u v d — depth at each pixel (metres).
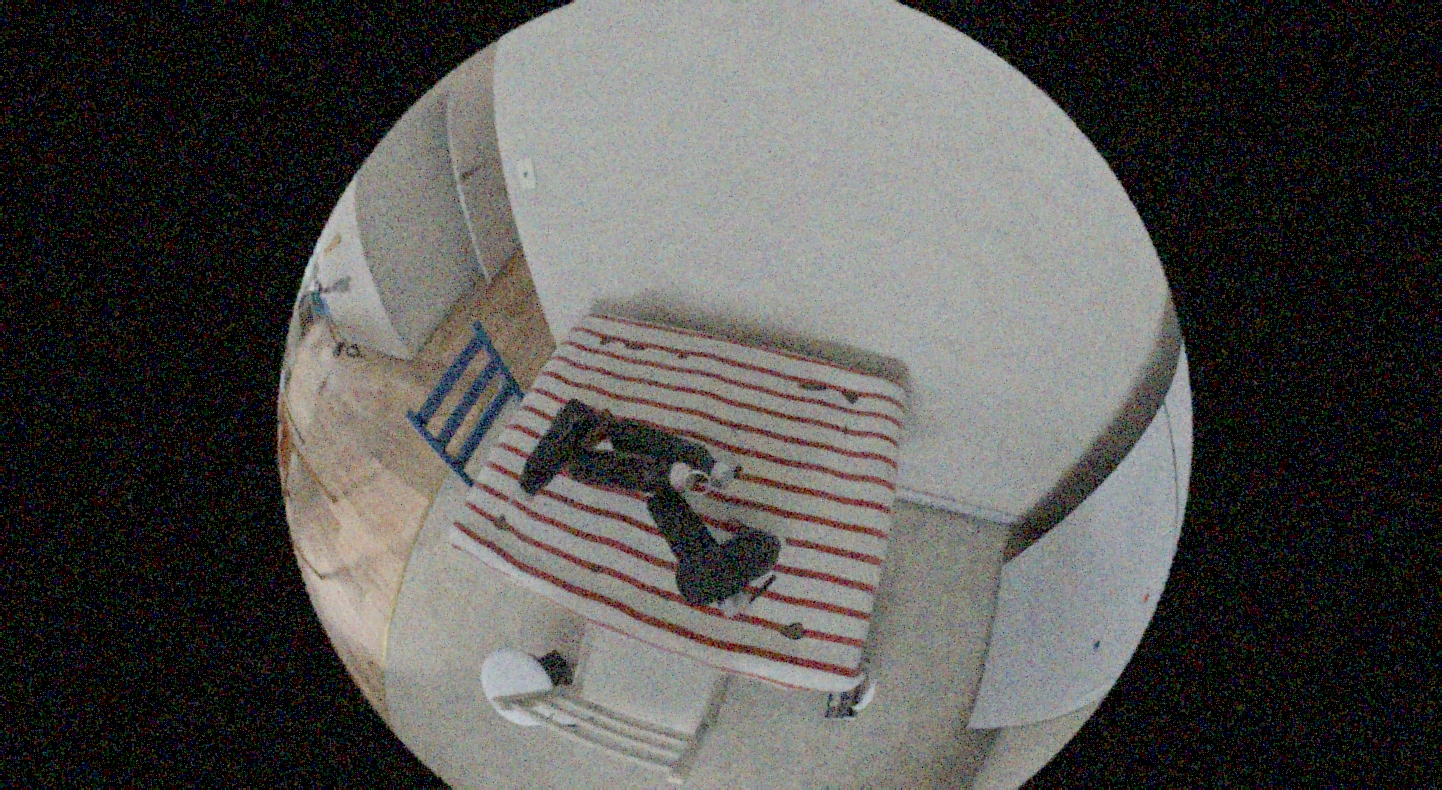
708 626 0.770
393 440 1.880
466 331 2.351
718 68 0.620
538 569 0.814
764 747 1.179
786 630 0.766
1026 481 1.378
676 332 1.180
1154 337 0.605
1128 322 0.665
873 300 1.037
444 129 1.487
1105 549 0.757
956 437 1.336
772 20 0.467
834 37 0.476
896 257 0.911
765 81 0.631
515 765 1.009
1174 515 0.363
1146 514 0.561
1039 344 0.916
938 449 1.417
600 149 0.861
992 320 0.934
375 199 1.232
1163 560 0.361
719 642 0.747
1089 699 0.414
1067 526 1.048
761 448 0.993
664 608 0.789
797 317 1.168
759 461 0.974
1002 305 0.885
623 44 0.564
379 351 2.327
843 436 1.011
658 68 0.635
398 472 1.765
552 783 0.992
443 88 1.019
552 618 1.440
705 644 0.742
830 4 0.370
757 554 0.682
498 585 1.495
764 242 1.000
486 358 2.201
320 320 2.996
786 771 1.112
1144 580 0.453
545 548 0.850
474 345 1.093
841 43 0.487
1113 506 0.777
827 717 1.207
